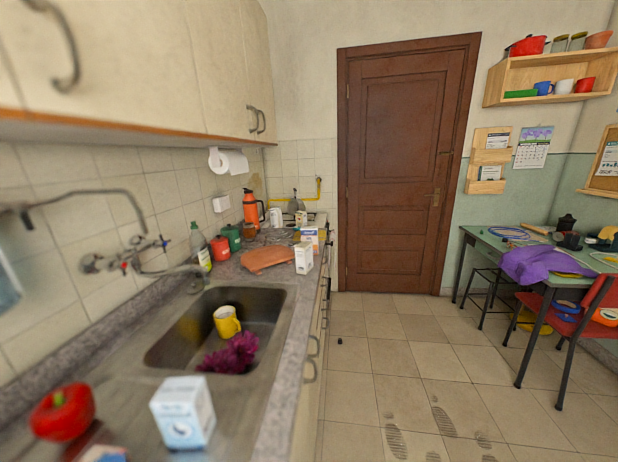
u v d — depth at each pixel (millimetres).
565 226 1515
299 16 1622
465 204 1879
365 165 1894
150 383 520
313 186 2007
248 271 999
